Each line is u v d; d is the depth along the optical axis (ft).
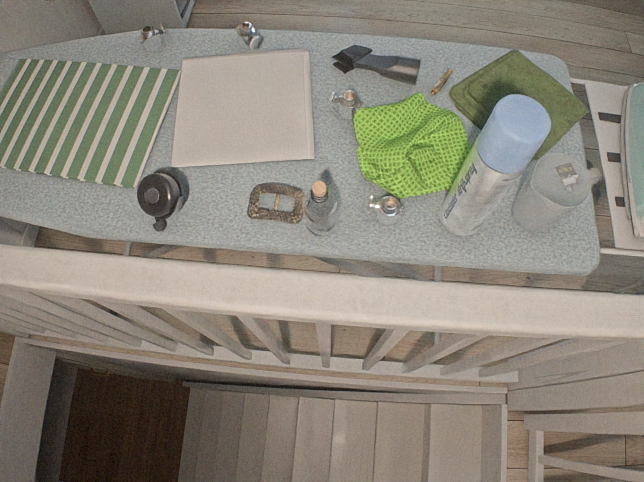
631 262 4.916
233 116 2.124
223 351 4.324
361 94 2.178
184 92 2.186
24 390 4.765
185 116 2.132
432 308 1.698
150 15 5.650
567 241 1.893
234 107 2.143
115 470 9.980
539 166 2.028
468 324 1.678
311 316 1.706
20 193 2.012
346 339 4.665
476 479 4.710
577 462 3.111
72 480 9.859
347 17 6.297
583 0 6.513
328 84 2.202
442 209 1.885
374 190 1.989
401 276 4.899
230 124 2.108
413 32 6.178
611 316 1.671
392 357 4.590
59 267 1.771
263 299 1.718
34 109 2.163
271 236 1.916
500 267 1.878
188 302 1.721
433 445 4.860
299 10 6.356
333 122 2.120
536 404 3.731
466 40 6.128
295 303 1.712
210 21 6.311
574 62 6.008
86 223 1.949
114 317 3.010
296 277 1.748
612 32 6.260
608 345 2.169
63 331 4.152
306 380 4.524
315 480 6.476
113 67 2.245
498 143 1.297
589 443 4.215
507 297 1.708
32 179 2.039
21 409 4.696
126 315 2.482
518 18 6.310
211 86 2.194
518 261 1.864
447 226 1.890
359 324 1.736
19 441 4.626
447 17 6.294
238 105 2.147
